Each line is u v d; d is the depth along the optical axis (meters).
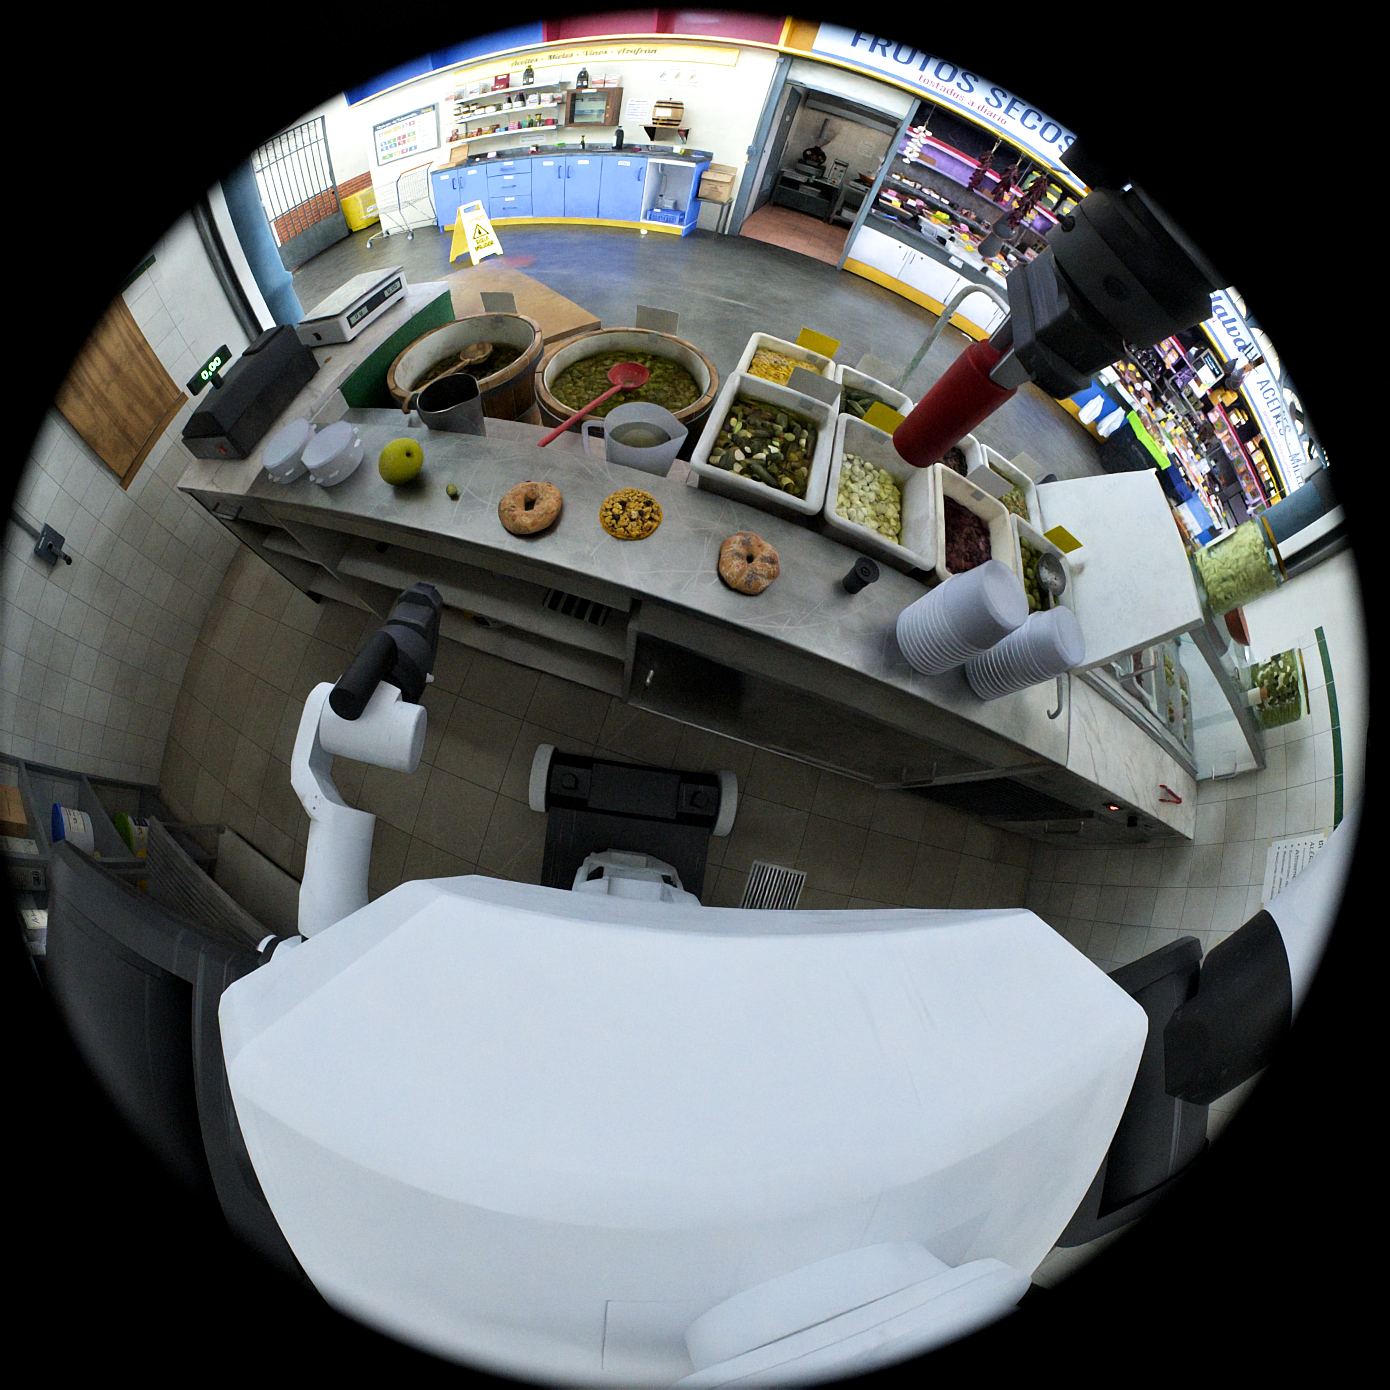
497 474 0.595
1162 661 0.799
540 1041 0.055
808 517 0.767
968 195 1.445
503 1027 0.056
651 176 1.787
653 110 1.038
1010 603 0.456
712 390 0.803
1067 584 0.693
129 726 0.833
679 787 1.226
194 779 1.117
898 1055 0.057
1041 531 0.795
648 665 0.946
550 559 0.575
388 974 0.057
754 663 0.742
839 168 2.180
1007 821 1.239
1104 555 0.598
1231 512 2.107
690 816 1.213
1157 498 0.421
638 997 0.068
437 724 1.363
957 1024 0.062
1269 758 0.404
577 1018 0.061
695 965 0.076
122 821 0.699
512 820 1.336
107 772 0.680
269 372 0.464
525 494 0.569
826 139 1.884
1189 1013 0.051
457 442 0.601
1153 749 0.708
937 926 0.092
